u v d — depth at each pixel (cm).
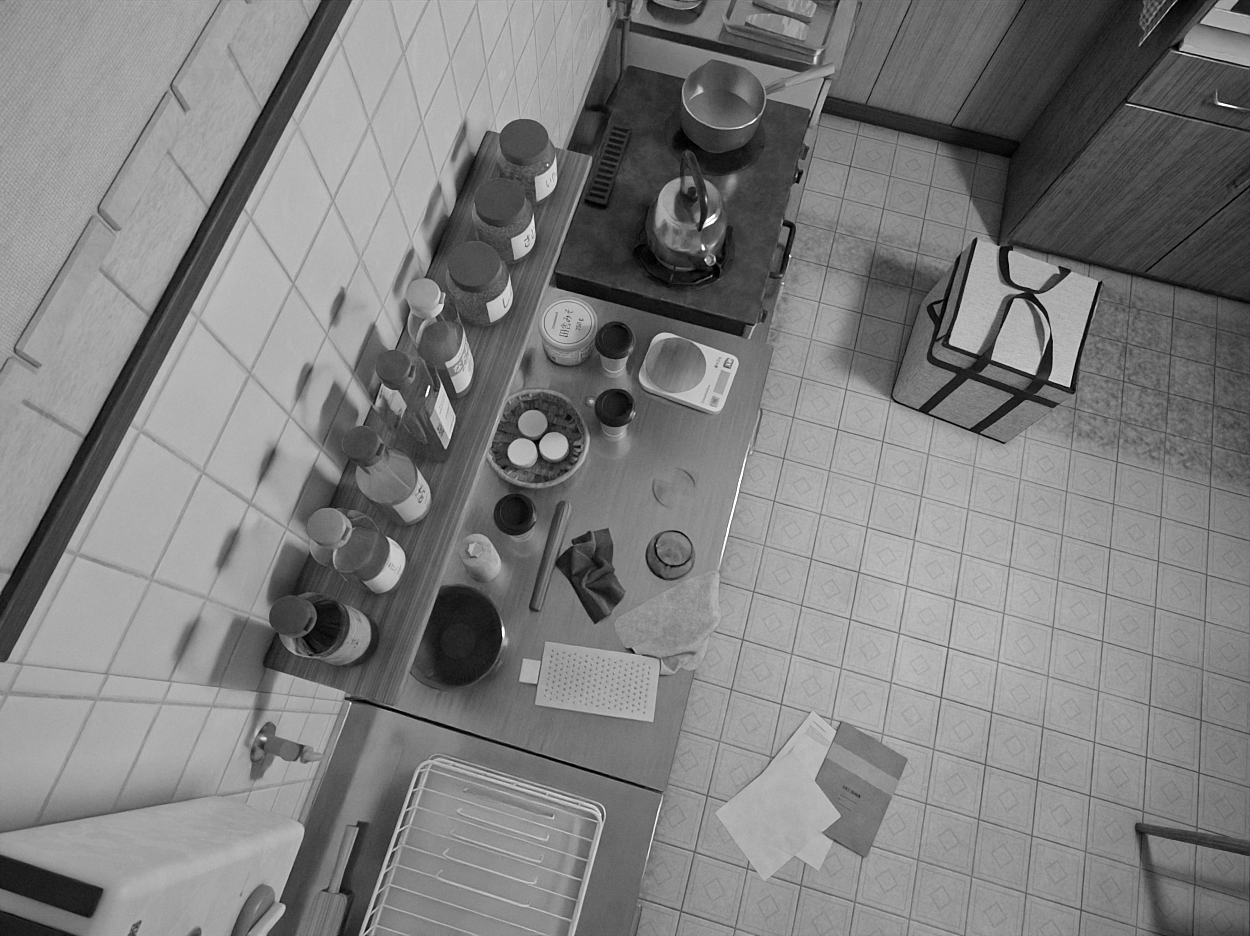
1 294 48.0
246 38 63.6
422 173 104.4
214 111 62.2
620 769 138.9
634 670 139.3
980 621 233.1
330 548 81.7
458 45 104.4
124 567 65.9
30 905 53.5
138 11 52.3
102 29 49.9
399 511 96.7
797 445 249.6
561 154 123.1
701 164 181.0
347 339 95.9
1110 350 263.1
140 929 57.3
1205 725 225.1
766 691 225.3
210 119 62.0
